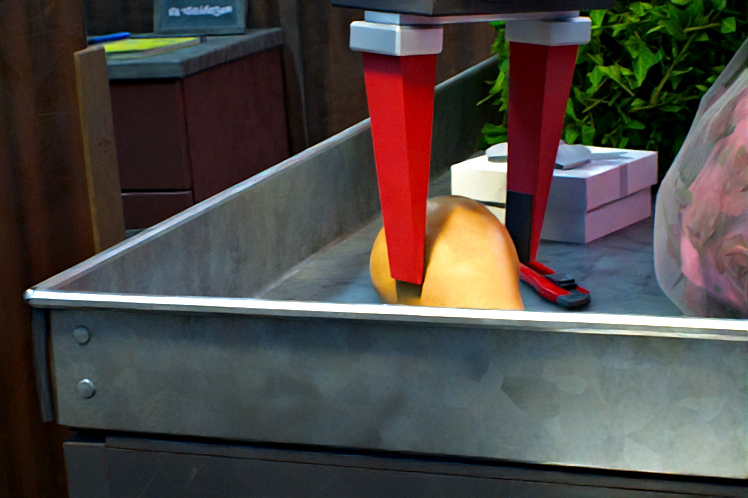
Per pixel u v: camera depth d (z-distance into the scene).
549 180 0.863
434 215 0.833
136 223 2.831
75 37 0.979
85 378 0.747
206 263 0.896
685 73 1.132
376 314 0.693
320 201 1.044
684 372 0.668
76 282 0.771
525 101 0.856
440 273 0.812
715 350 0.662
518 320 0.676
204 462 0.742
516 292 0.812
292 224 1.004
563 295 0.917
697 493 0.679
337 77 3.139
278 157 3.132
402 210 0.805
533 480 0.698
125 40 3.108
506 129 1.301
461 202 0.841
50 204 0.953
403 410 0.706
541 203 0.862
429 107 0.795
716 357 0.663
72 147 0.976
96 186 0.995
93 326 0.740
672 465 0.677
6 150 0.912
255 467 0.735
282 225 0.990
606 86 1.188
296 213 1.009
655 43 1.152
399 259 0.816
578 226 1.047
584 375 0.680
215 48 2.867
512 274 0.825
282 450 0.729
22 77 0.927
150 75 2.759
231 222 0.923
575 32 0.849
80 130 0.984
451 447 0.703
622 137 1.173
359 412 0.712
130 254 0.817
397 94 0.784
